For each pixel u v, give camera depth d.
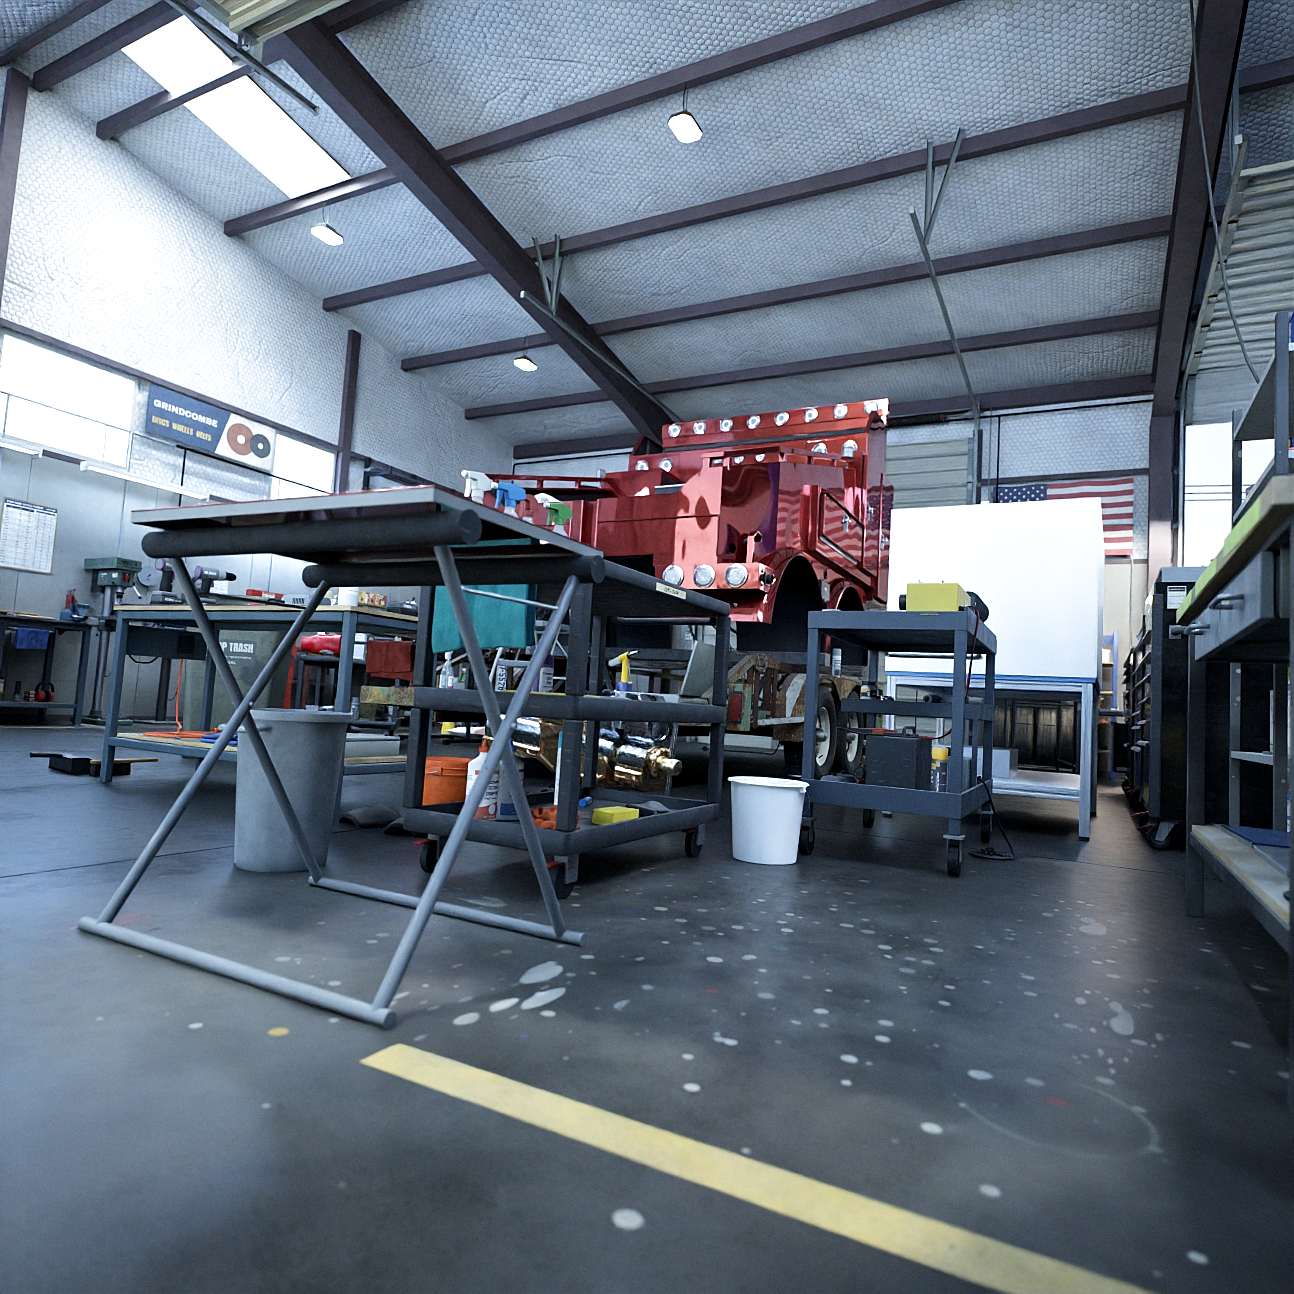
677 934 1.843
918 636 3.441
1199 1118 1.108
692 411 12.024
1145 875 2.996
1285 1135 1.075
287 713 2.193
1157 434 9.339
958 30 6.064
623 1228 0.801
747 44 6.422
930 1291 0.739
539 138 7.577
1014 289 8.623
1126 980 1.707
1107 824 4.581
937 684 4.200
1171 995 1.627
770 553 5.107
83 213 8.083
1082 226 7.706
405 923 1.797
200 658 4.222
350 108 6.877
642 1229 0.801
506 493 2.477
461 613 1.431
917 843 3.433
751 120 7.066
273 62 7.032
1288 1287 0.775
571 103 7.175
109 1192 0.807
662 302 9.675
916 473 10.831
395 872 2.289
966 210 7.693
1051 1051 1.307
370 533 1.415
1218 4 5.148
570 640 2.072
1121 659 9.555
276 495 10.047
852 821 4.021
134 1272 0.702
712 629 11.980
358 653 6.774
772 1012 1.401
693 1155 0.939
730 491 4.964
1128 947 1.972
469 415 12.952
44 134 7.773
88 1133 0.908
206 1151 0.887
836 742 6.309
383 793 3.981
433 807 2.368
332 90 6.724
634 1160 0.921
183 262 8.975
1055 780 4.391
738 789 2.808
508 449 14.008
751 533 4.973
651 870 2.535
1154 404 9.193
